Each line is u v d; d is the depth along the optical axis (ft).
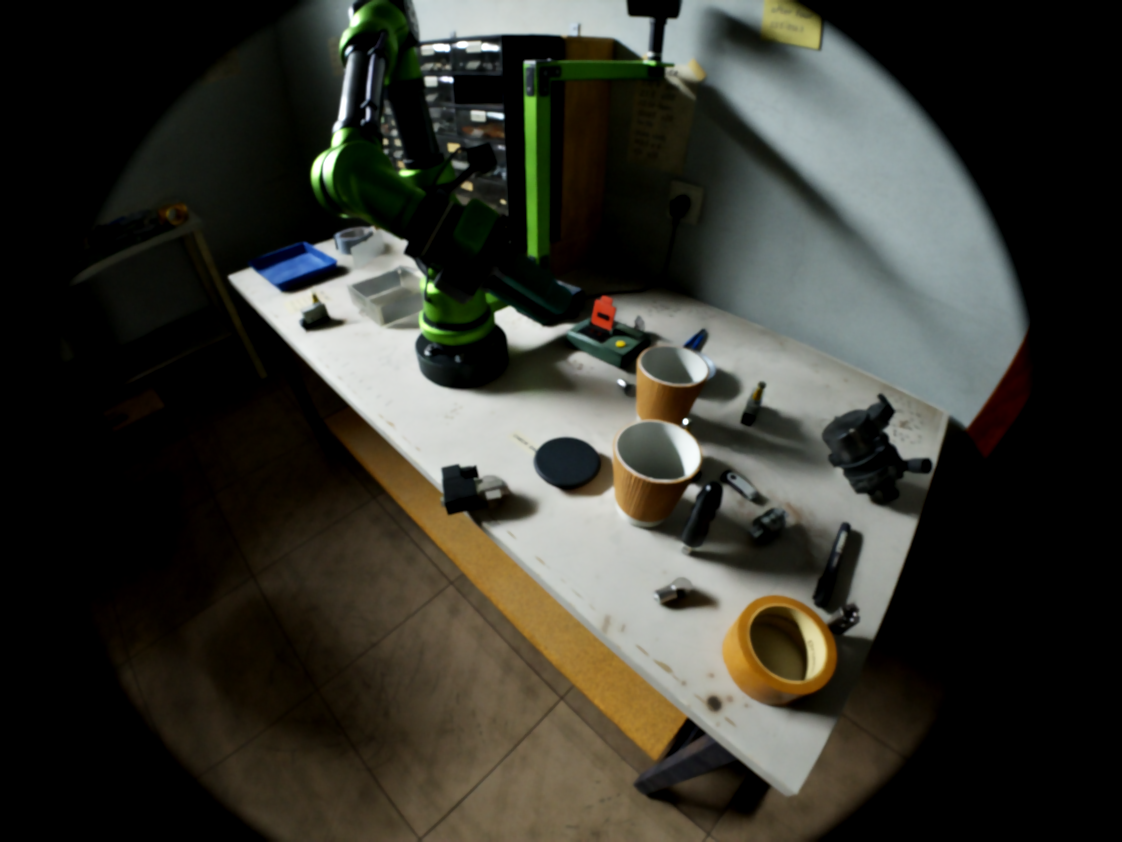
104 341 6.256
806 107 2.178
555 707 3.424
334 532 4.639
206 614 3.902
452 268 1.274
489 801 2.929
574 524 1.842
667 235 3.267
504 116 2.528
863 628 1.482
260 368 6.492
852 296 2.547
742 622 1.375
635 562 1.713
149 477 5.162
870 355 2.638
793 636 1.467
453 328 2.362
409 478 4.399
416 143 1.825
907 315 2.361
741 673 1.322
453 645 3.793
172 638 3.694
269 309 3.259
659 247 3.371
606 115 3.035
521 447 2.168
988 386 2.176
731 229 2.894
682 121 2.720
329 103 5.697
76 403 3.108
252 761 3.011
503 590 3.538
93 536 4.052
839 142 2.160
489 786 3.003
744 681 1.321
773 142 2.412
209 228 6.718
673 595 1.563
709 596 1.605
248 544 4.503
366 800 2.893
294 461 5.390
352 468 5.309
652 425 1.781
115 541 4.437
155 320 6.763
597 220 3.578
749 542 1.770
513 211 2.967
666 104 2.728
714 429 2.261
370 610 4.016
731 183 2.727
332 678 3.556
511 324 3.034
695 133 2.710
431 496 4.234
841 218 2.368
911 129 1.848
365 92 1.224
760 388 2.147
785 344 2.858
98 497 4.393
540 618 3.369
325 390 6.429
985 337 2.079
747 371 2.631
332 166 1.082
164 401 6.235
